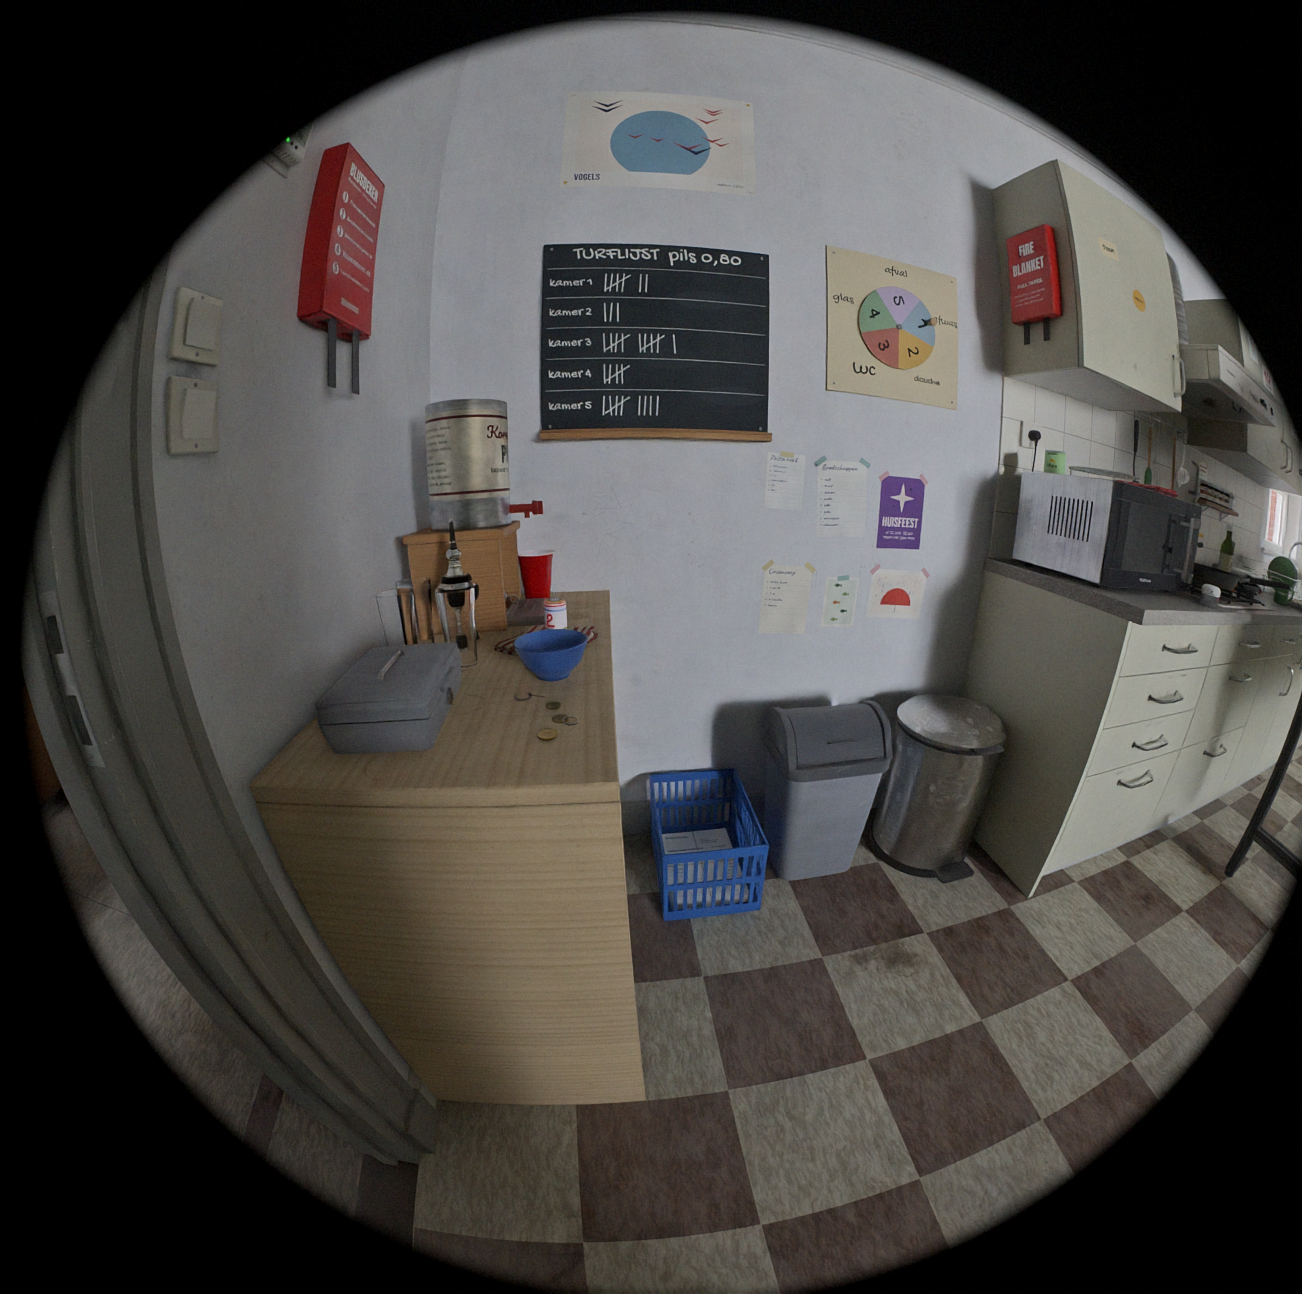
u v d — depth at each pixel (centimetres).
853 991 100.4
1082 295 85.0
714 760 153.6
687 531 128.3
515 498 119.2
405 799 46.6
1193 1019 64.5
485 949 55.5
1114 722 101.0
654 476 122.3
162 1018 63.2
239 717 45.1
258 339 41.8
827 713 128.0
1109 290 84.5
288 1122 55.2
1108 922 104.9
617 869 53.1
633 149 89.5
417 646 65.3
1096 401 121.8
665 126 87.3
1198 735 113.4
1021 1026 82.7
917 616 146.2
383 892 50.5
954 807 124.9
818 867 136.4
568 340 106.6
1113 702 98.5
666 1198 57.0
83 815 24.5
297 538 57.8
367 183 48.6
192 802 34.4
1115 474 106.0
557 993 60.2
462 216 90.7
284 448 52.3
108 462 22.9
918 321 113.5
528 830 49.7
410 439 97.4
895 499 132.4
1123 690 97.8
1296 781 137.9
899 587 142.0
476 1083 69.0
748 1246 47.0
